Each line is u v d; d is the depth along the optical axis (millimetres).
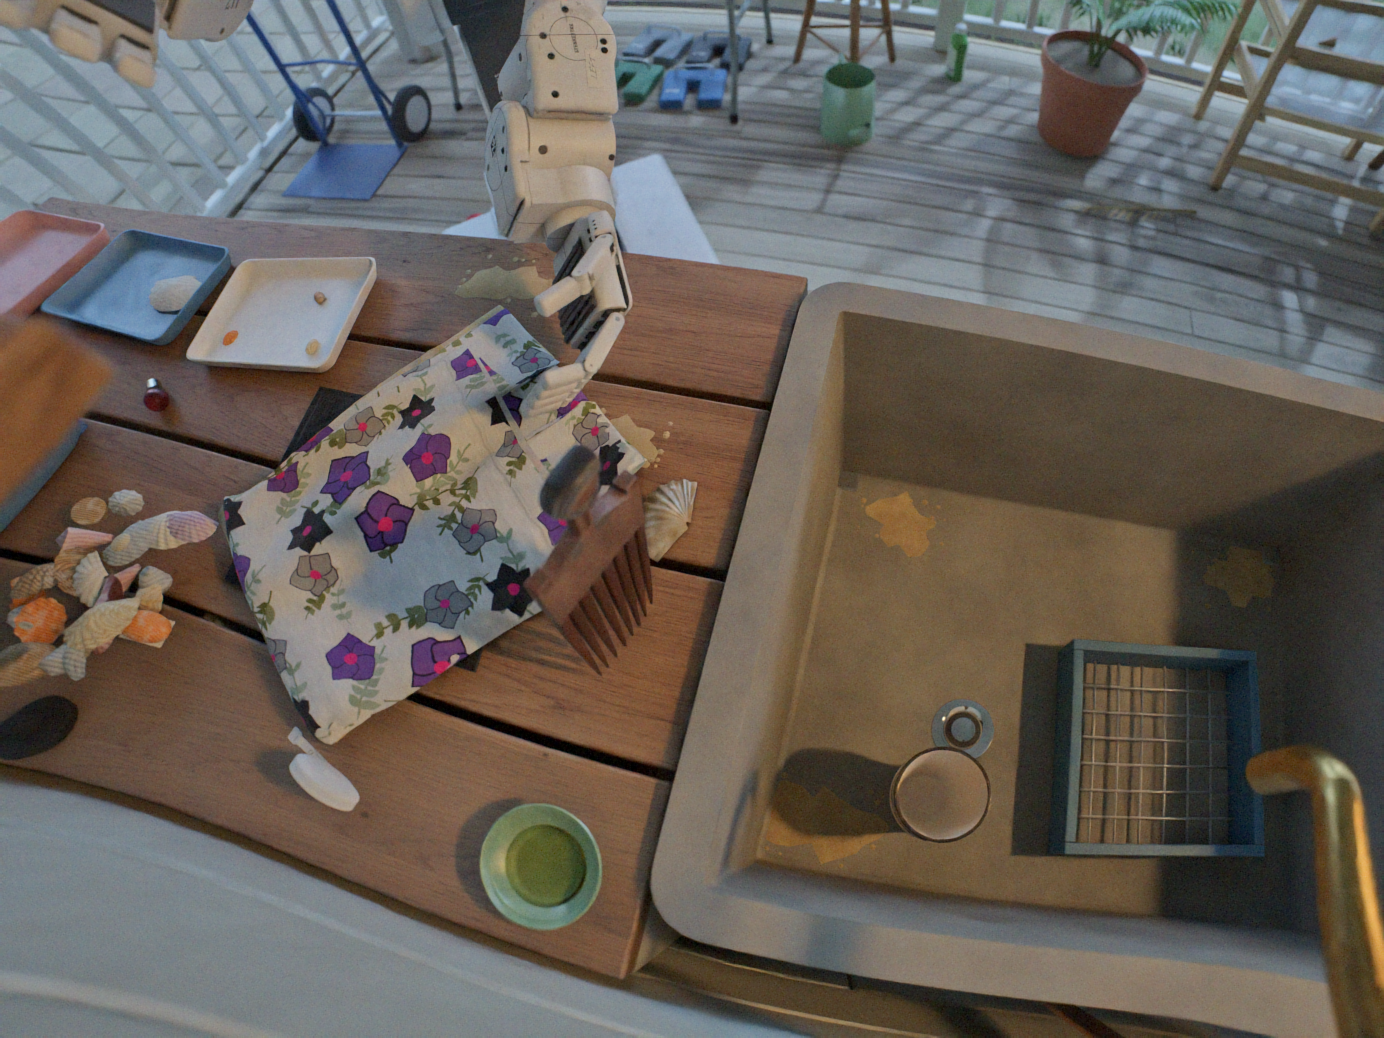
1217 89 2143
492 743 480
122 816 429
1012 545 835
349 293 683
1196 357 625
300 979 278
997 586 811
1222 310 1824
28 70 2612
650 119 2204
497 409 580
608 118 580
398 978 312
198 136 2352
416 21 751
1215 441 681
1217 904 629
